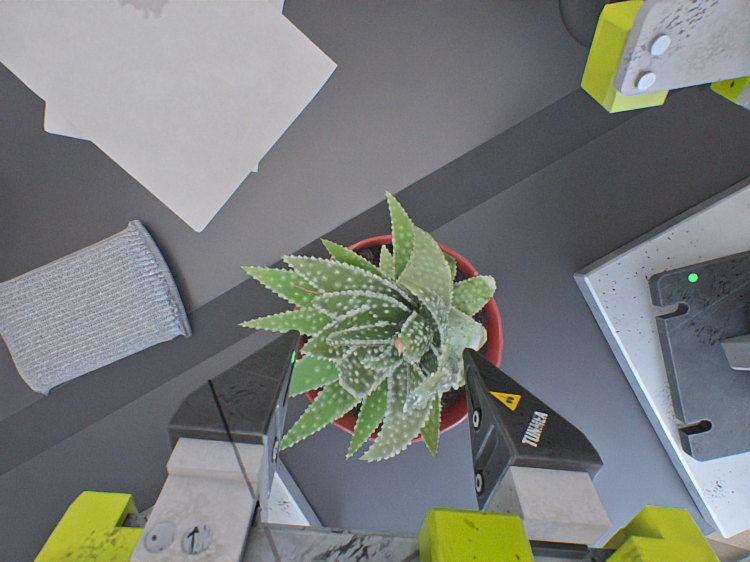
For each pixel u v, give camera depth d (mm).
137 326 274
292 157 277
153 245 274
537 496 106
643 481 298
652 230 275
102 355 276
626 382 290
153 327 274
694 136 272
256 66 270
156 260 276
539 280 284
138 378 294
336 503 303
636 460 296
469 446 297
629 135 273
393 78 271
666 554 98
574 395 292
